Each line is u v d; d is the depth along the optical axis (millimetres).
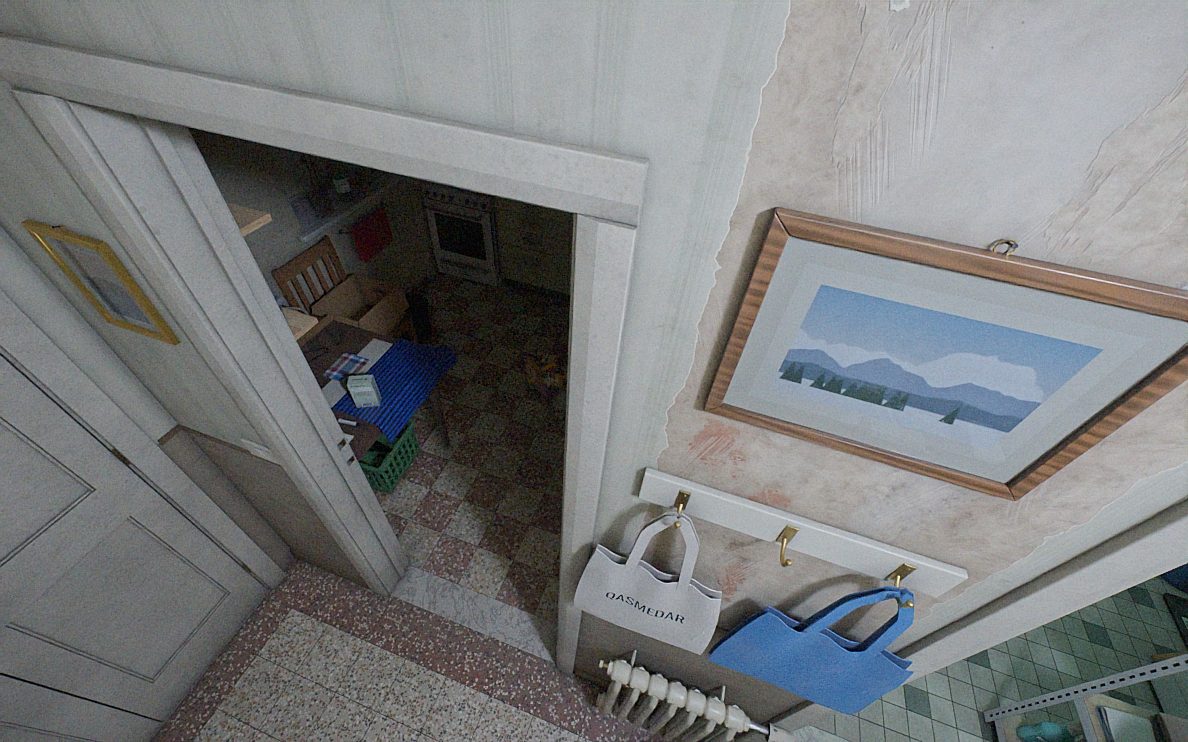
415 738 1874
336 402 2081
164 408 1529
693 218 530
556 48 461
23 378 1184
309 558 2254
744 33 406
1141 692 2143
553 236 3454
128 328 1178
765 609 1012
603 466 917
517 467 2768
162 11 575
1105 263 431
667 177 509
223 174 2141
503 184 562
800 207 485
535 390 3197
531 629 2172
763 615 1008
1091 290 436
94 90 675
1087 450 545
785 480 773
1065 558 686
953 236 457
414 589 2263
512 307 3804
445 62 505
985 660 2197
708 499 852
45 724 1451
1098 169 390
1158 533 584
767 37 403
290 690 1958
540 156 521
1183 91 345
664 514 878
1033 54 358
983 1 348
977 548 732
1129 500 587
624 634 1526
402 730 1889
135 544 1575
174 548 1701
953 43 368
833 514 790
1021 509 653
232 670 1994
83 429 1336
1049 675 2169
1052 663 2205
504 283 4023
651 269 592
